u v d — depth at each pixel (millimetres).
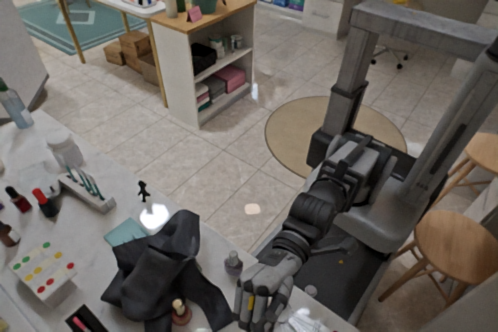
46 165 826
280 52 3232
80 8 3928
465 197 1931
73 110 2453
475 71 654
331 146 897
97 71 2877
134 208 736
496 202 1245
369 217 916
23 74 2230
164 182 1956
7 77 2046
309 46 3346
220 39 2182
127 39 2677
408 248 1458
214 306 574
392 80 2893
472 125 714
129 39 2678
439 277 1563
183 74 2034
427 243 1182
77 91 2640
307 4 3347
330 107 1086
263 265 459
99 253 654
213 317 563
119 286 562
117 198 756
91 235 683
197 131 2311
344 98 1029
